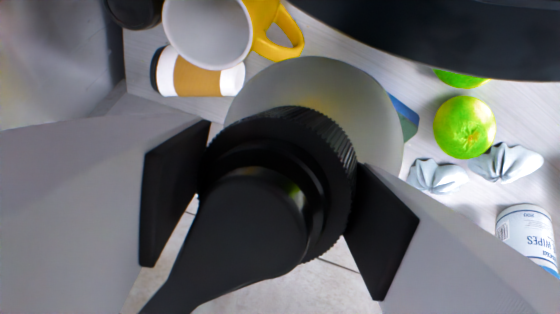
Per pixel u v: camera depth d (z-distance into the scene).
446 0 0.064
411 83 0.341
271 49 0.223
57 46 0.175
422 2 0.067
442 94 0.351
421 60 0.095
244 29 0.251
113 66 0.287
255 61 0.315
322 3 0.075
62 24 0.163
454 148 0.353
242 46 0.241
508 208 0.522
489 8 0.064
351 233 0.059
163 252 0.347
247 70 0.326
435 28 0.077
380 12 0.074
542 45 0.076
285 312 0.414
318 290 0.448
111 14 0.160
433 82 0.337
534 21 0.066
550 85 0.316
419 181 0.452
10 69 0.134
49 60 0.175
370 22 0.080
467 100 0.322
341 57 0.314
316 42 0.296
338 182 0.051
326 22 0.084
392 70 0.327
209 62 0.228
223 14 0.236
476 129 0.331
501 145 0.405
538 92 0.328
